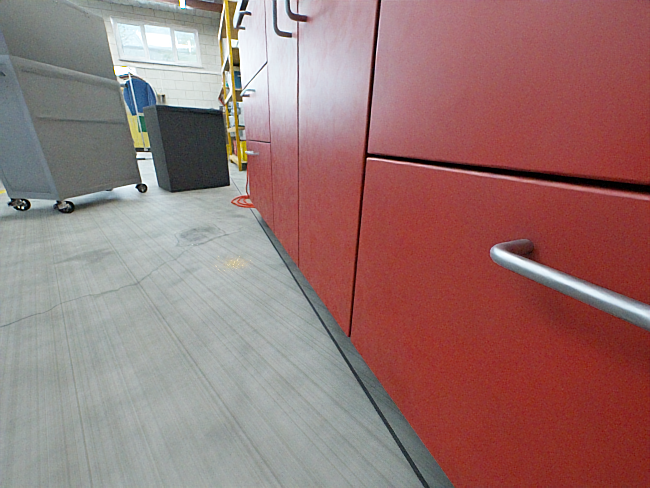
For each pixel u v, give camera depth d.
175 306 0.700
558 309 0.167
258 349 0.563
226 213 1.535
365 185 0.355
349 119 0.374
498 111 0.186
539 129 0.164
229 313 0.675
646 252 0.130
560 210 0.159
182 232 1.229
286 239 0.795
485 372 0.220
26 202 1.547
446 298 0.249
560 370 0.170
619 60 0.130
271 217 0.964
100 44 1.617
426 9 0.232
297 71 0.543
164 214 1.500
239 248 1.063
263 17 0.735
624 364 0.142
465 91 0.207
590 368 0.155
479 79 0.196
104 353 0.548
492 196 0.197
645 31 0.122
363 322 0.407
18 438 0.395
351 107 0.365
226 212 1.555
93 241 1.113
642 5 0.122
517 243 0.172
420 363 0.295
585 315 0.154
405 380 0.325
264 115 0.870
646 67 0.123
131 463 0.366
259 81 0.878
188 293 0.758
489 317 0.211
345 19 0.353
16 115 1.294
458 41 0.207
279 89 0.675
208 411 0.436
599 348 0.150
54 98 1.385
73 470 0.358
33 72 1.286
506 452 0.211
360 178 0.365
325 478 0.353
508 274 0.193
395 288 0.321
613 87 0.133
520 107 0.173
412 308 0.296
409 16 0.250
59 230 1.233
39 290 0.764
